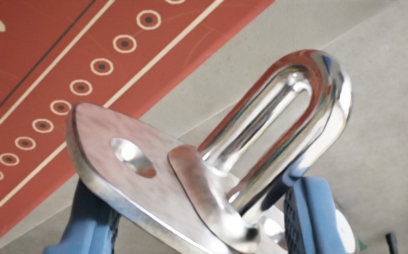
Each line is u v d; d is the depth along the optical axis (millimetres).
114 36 278
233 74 299
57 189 367
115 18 270
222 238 166
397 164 1596
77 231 150
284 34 281
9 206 378
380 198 1714
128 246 1864
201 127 1456
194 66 294
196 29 277
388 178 1642
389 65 1323
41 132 327
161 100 311
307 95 1385
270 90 175
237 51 288
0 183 360
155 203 156
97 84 301
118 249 1876
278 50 288
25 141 332
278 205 1722
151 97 309
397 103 1417
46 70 292
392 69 1332
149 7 266
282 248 202
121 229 1789
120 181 152
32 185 362
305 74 168
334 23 277
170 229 151
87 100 309
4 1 261
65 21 270
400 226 1832
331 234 154
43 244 1837
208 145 184
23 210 382
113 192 147
